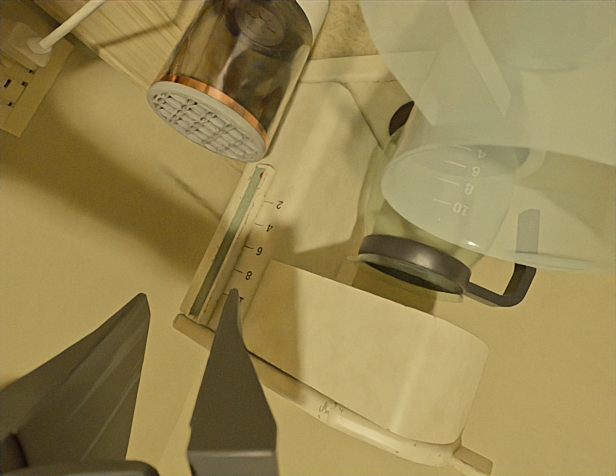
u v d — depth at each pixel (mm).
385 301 245
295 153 340
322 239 374
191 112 264
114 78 412
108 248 458
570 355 419
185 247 559
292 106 367
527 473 401
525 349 443
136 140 454
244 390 95
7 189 352
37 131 362
